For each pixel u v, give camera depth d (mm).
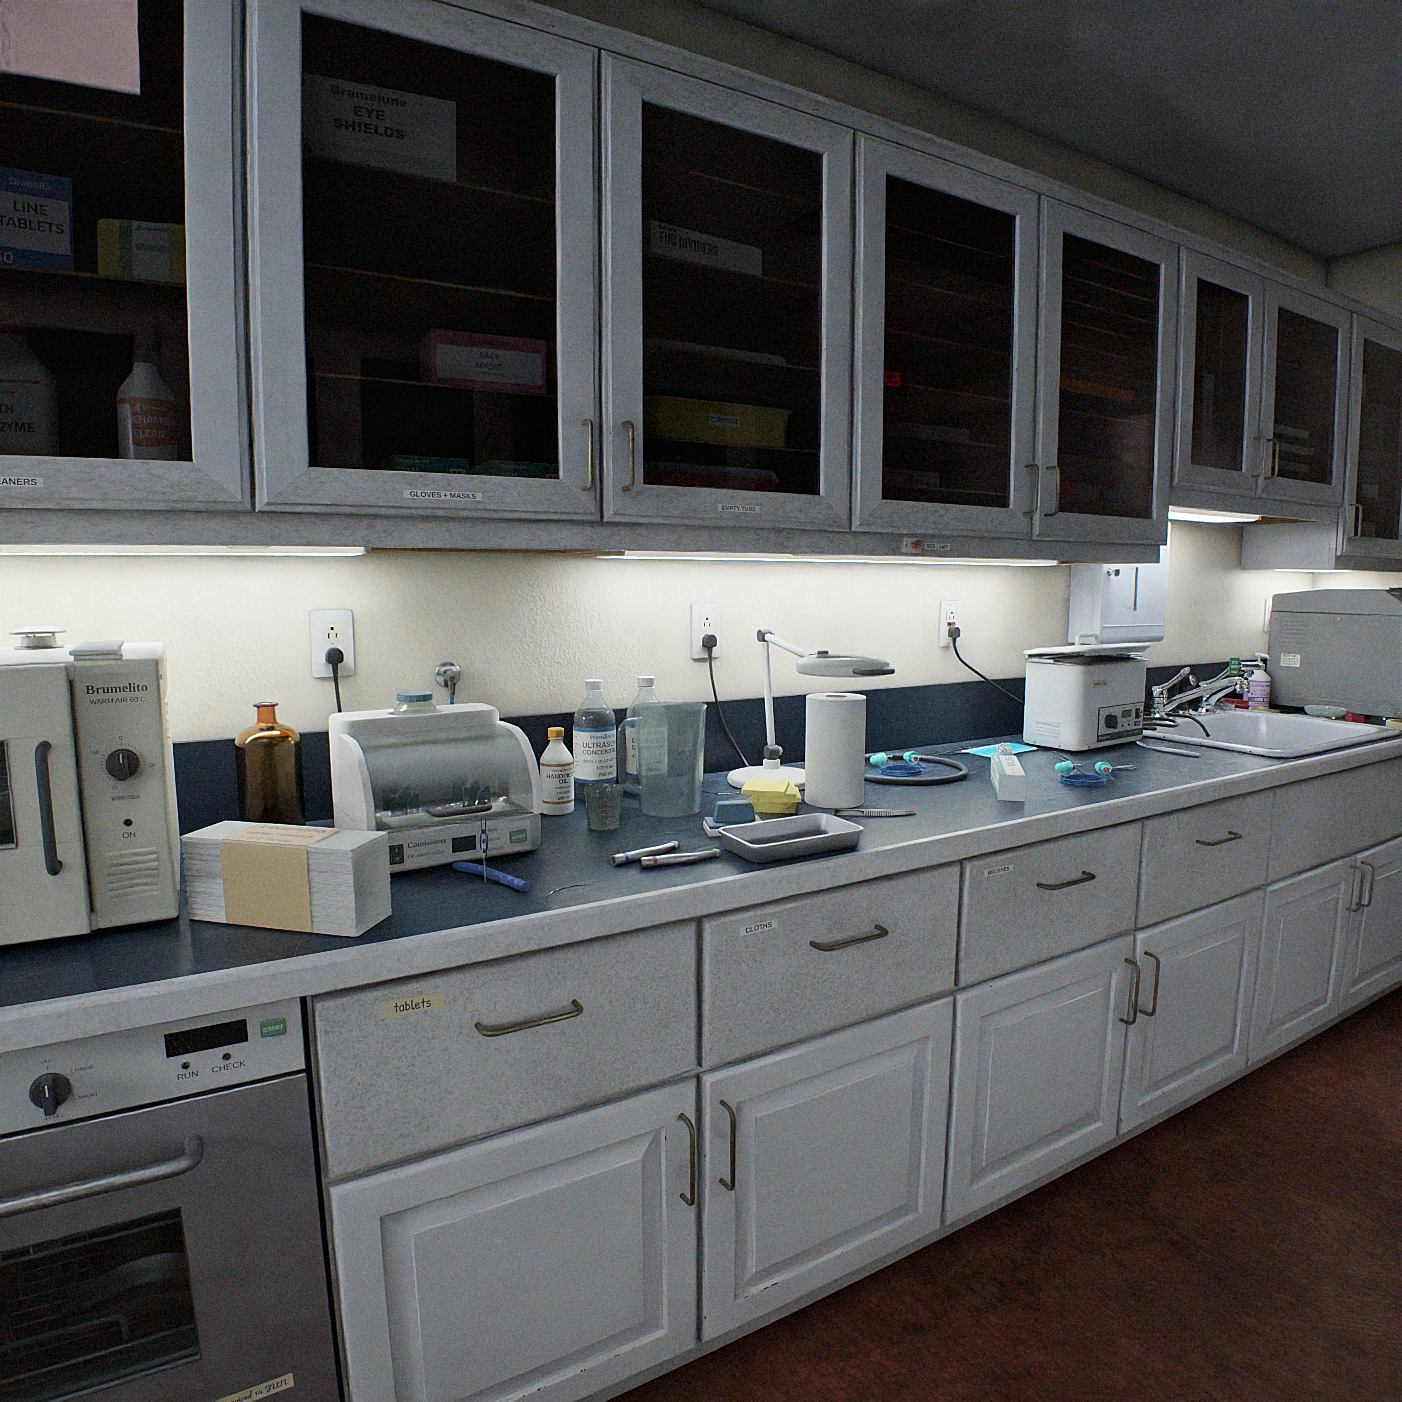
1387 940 2481
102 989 898
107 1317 984
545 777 1603
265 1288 1003
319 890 1048
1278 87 2009
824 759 1656
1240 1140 2022
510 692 1739
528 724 1744
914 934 1477
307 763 1545
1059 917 1669
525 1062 1144
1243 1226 1737
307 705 1553
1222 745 2230
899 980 1471
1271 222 2808
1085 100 2118
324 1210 1056
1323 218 2752
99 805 1016
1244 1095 2207
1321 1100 2169
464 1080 1105
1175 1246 1691
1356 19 1726
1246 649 3061
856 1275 1626
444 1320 1123
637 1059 1230
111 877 1027
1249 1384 1367
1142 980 1838
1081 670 2154
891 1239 1535
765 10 1794
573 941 1146
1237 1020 2081
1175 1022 1926
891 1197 1522
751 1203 1368
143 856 1043
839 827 1470
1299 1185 1853
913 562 2228
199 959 979
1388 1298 1524
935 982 1515
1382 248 2955
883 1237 1523
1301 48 1845
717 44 1810
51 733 967
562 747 1612
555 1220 1191
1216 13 1744
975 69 2000
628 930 1226
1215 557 2905
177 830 1270
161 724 1042
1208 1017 1998
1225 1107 2158
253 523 1212
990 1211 1807
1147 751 2215
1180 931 1892
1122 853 1750
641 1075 1236
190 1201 954
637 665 1872
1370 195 2561
